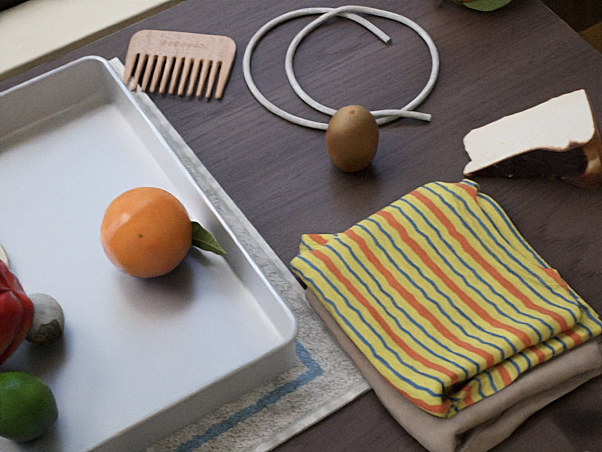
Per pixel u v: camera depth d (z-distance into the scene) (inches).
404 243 41.58
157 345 39.98
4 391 36.56
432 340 39.01
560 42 48.34
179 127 46.32
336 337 39.39
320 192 44.03
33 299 39.46
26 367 39.66
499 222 42.24
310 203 43.73
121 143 45.64
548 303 40.12
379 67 47.89
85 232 43.06
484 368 37.84
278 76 47.80
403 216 42.15
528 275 41.01
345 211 43.44
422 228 41.90
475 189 42.76
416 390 37.16
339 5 50.23
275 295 38.63
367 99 46.83
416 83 47.26
